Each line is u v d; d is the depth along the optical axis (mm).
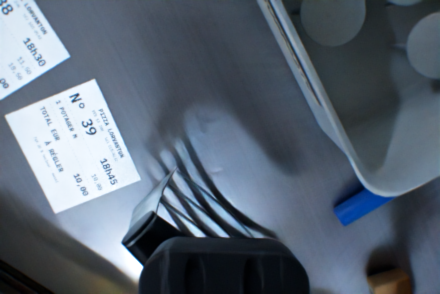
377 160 294
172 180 364
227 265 134
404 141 300
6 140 351
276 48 344
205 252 134
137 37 338
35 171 357
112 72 343
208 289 134
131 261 378
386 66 349
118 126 353
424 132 297
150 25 337
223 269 134
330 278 389
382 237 383
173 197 367
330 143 362
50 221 368
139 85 346
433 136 287
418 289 395
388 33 343
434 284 395
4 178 358
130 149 357
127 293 385
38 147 353
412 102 346
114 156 357
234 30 340
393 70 350
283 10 235
